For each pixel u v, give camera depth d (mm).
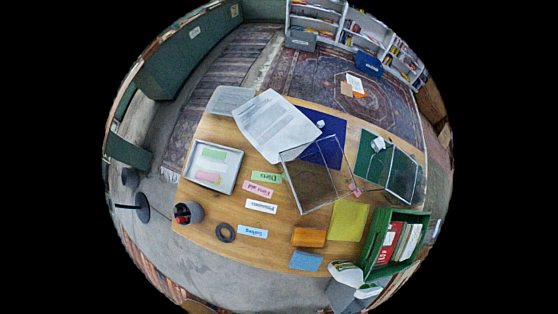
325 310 925
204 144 530
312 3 987
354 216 478
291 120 553
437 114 1128
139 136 1361
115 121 1305
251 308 954
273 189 503
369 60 1536
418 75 1129
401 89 1571
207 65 1574
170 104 1445
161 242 1094
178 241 1119
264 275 1080
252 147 532
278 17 1697
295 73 1511
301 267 413
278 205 492
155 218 1154
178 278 990
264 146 531
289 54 1595
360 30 1138
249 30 1787
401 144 545
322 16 1269
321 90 1463
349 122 558
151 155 1275
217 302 947
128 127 1406
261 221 480
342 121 557
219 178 503
